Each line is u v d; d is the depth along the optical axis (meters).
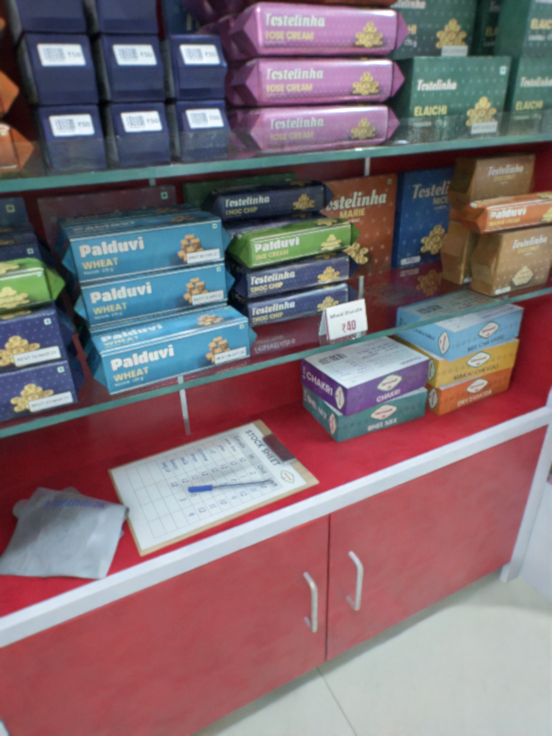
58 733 0.745
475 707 1.000
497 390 1.060
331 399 0.923
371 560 0.930
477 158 0.810
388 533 0.918
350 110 0.590
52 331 0.535
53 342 0.540
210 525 0.757
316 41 0.537
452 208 0.870
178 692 0.834
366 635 1.040
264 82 0.534
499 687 1.031
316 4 0.535
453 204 0.862
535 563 1.209
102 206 0.702
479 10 0.703
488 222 0.772
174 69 0.505
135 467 0.883
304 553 0.830
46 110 0.473
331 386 0.910
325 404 0.944
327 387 0.924
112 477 0.863
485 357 0.992
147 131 0.509
